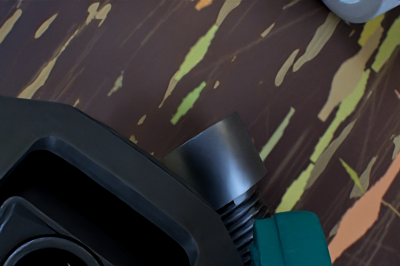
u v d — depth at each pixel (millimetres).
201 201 97
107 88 191
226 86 194
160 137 190
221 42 197
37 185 87
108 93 191
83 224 87
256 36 198
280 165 191
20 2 194
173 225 90
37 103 92
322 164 192
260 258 75
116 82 192
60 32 193
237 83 195
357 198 191
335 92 196
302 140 193
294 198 190
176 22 197
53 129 90
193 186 160
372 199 192
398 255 189
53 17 194
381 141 195
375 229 190
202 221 94
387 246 190
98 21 195
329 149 193
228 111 193
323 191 191
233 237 165
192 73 194
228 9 199
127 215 98
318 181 191
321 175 192
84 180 98
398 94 198
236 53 196
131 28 195
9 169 79
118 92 191
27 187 85
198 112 192
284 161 192
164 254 96
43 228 76
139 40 195
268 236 80
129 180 91
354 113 196
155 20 196
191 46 196
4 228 75
